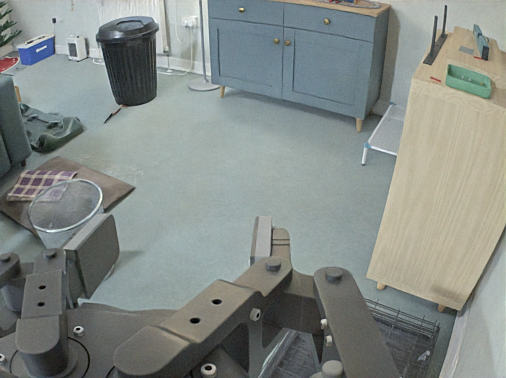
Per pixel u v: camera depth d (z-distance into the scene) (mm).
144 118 2602
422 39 2183
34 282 104
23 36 4338
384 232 1234
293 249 1643
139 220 1795
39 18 3970
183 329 88
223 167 2122
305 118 2559
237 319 96
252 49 2421
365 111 2267
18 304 126
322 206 1858
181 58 3266
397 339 1213
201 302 98
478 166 944
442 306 1324
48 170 2008
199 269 1562
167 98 2847
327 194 1929
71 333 92
